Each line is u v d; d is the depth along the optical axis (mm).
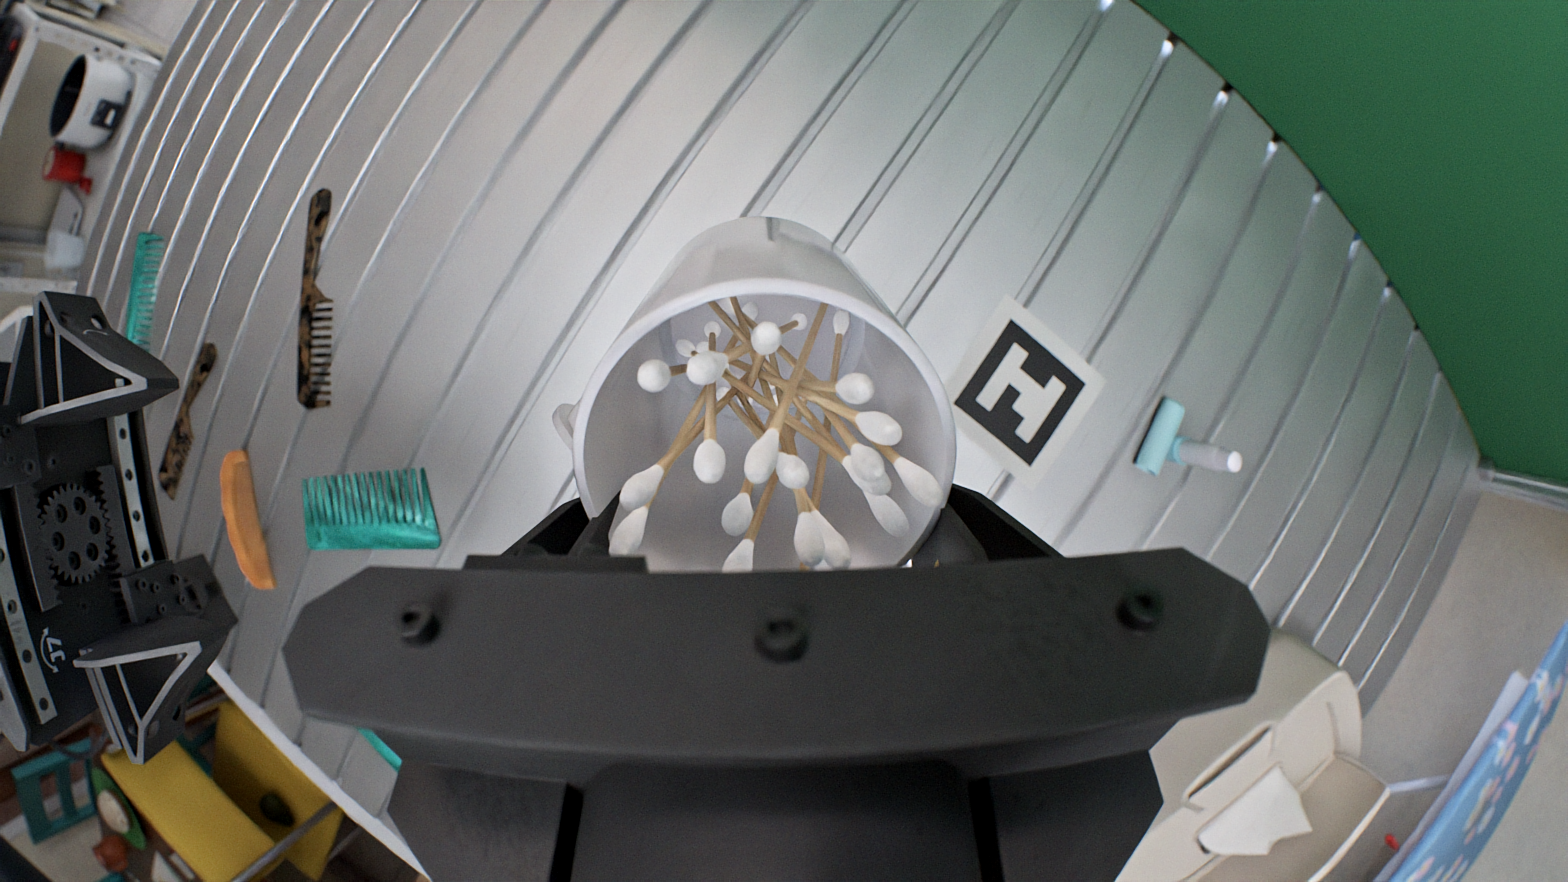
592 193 388
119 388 113
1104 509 364
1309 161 282
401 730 51
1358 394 308
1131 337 344
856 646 54
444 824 72
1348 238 290
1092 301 346
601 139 387
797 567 133
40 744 95
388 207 413
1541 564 409
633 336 95
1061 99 327
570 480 427
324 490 453
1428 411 289
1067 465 365
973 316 362
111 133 892
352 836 1327
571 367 408
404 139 403
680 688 52
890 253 365
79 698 117
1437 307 244
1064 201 339
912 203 357
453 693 53
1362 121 205
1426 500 299
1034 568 58
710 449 94
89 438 140
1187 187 319
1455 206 170
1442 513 294
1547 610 361
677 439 129
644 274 391
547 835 71
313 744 508
